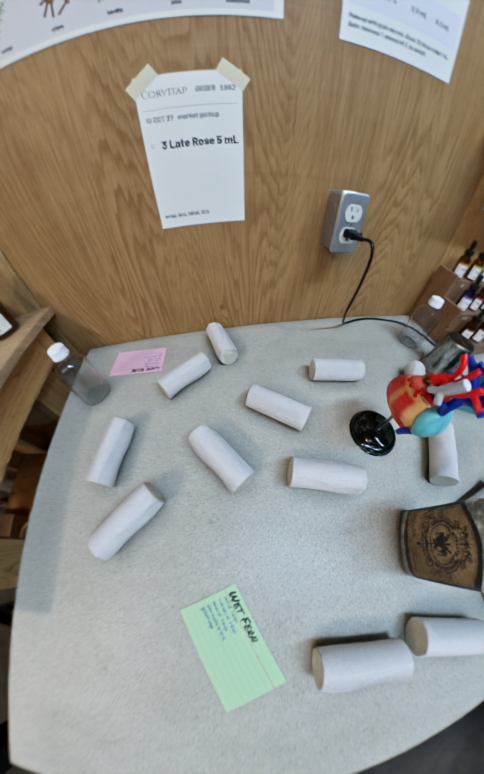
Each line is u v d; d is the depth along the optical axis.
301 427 0.289
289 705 0.108
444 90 0.121
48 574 0.181
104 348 0.458
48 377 0.399
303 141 0.209
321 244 0.346
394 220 0.309
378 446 0.275
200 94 0.152
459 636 0.102
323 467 0.236
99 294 0.360
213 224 0.301
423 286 0.445
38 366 0.339
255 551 0.214
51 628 0.141
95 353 0.449
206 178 0.242
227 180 0.248
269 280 0.403
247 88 0.152
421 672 0.106
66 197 0.215
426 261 0.384
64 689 0.099
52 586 0.173
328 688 0.099
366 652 0.119
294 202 0.284
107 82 0.119
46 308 0.344
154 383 0.382
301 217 0.306
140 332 0.457
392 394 0.227
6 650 0.386
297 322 0.492
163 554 0.212
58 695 0.093
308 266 0.386
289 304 0.459
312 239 0.340
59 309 0.361
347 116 0.178
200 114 0.172
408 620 0.144
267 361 0.409
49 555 0.196
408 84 0.128
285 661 0.138
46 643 0.128
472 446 0.269
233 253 0.347
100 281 0.339
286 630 0.159
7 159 0.143
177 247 0.322
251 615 0.171
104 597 0.175
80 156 0.179
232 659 0.141
